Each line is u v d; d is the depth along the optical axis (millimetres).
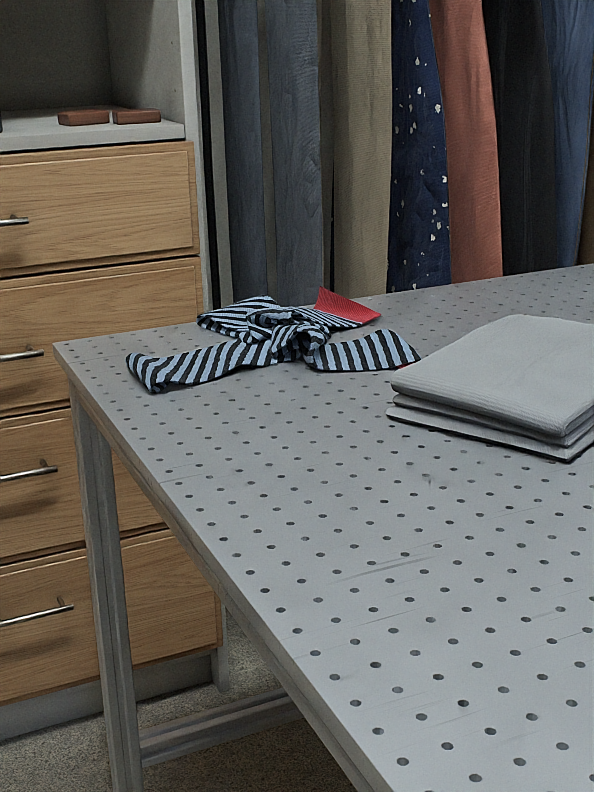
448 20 1639
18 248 1383
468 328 1173
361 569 678
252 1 1569
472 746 515
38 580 1550
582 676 566
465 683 562
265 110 1918
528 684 560
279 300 1672
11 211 1364
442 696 552
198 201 1485
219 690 1779
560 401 840
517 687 558
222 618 1733
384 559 690
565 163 1671
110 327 1471
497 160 1598
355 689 560
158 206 1444
